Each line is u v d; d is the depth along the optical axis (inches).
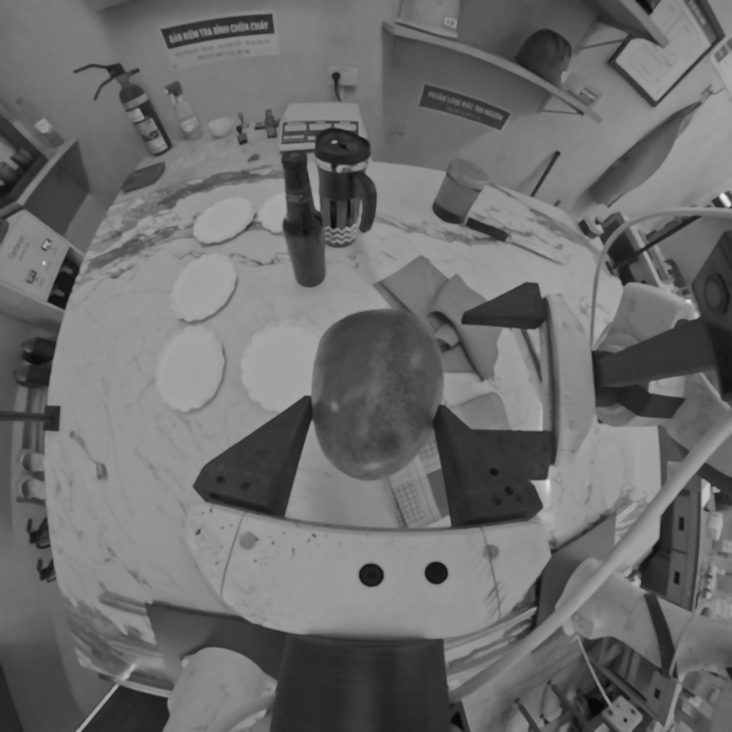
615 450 15.86
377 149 36.86
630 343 4.83
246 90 20.95
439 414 5.36
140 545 9.86
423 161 39.70
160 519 10.69
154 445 11.80
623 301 5.04
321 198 12.03
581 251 21.51
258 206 16.63
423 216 18.18
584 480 14.75
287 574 2.08
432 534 2.64
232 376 13.54
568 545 12.34
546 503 13.97
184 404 12.33
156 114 17.64
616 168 27.84
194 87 17.76
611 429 16.27
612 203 34.74
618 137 21.96
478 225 18.09
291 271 15.50
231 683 6.17
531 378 15.99
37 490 15.46
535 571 2.03
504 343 16.28
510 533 2.53
